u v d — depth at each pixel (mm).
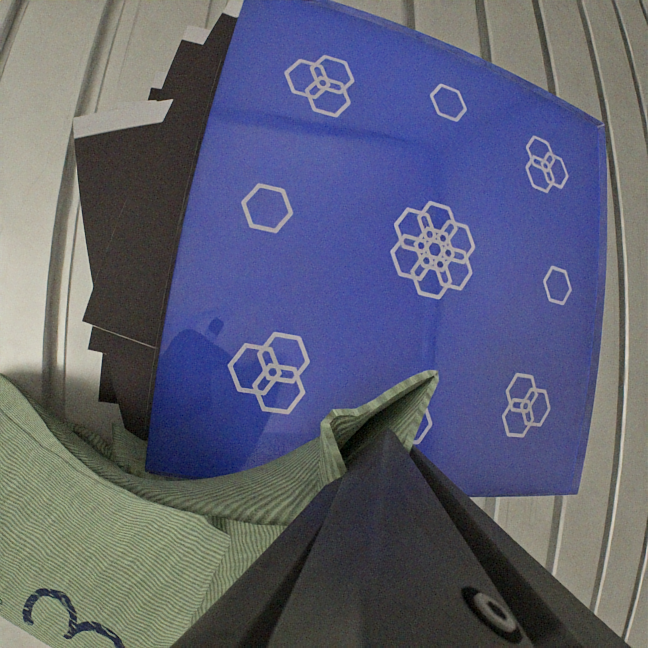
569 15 324
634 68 352
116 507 179
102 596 186
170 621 191
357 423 83
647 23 378
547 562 297
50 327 210
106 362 204
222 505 88
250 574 55
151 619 188
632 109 340
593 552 303
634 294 323
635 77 352
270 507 83
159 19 221
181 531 195
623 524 314
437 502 54
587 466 300
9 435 169
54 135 203
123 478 103
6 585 171
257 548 222
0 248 194
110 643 180
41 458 172
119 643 181
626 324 319
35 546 179
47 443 165
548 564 296
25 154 199
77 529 184
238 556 219
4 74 193
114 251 178
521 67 298
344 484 61
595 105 323
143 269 182
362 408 81
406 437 75
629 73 345
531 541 283
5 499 174
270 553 59
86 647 178
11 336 195
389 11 266
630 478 317
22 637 184
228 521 220
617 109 332
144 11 218
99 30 211
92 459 113
